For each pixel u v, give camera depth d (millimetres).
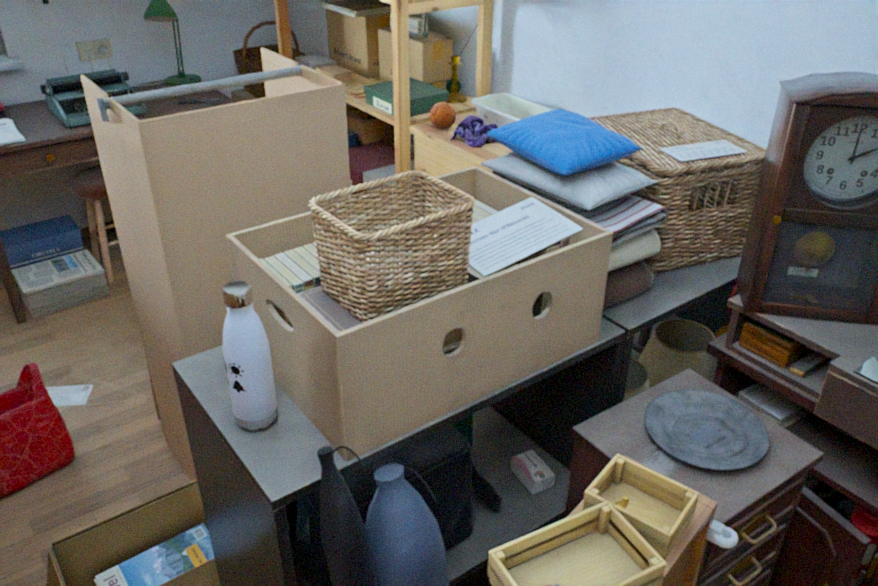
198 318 1867
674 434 1390
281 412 1274
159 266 1816
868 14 1669
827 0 1732
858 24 1693
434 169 2523
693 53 2061
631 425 1417
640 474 1125
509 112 2622
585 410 1639
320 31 3706
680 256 1687
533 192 1596
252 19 3845
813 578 1575
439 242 1158
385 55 2951
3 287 3376
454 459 1444
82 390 2746
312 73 1944
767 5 1851
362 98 2820
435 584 1253
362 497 1340
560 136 1507
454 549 1557
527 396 1802
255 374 1171
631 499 1123
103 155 1961
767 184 1470
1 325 3112
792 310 1529
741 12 1912
